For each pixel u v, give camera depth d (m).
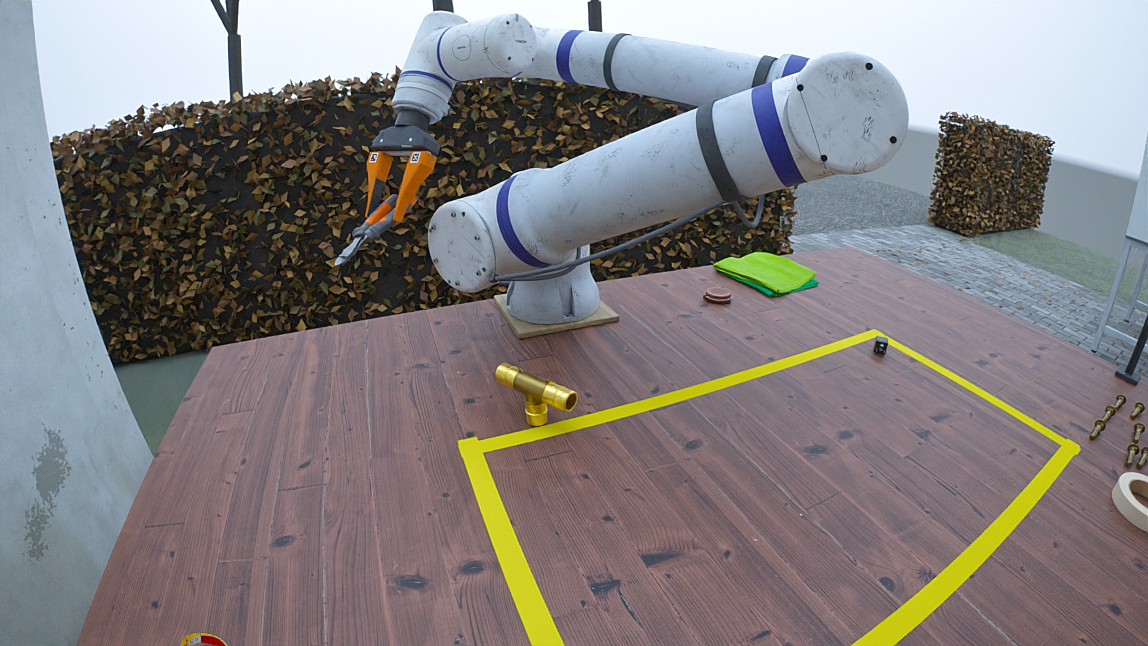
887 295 1.163
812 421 0.703
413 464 0.632
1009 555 0.414
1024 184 5.396
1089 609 0.315
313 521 0.521
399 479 0.603
